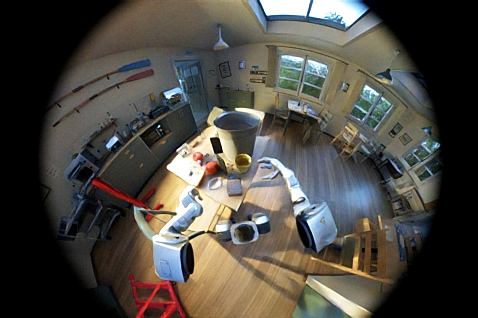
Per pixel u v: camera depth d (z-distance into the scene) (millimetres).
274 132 2181
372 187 900
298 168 1468
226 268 610
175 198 1164
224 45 781
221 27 544
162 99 1230
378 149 1105
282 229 892
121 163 723
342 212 836
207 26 462
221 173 597
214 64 2031
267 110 2866
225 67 2074
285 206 1082
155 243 72
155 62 729
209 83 2375
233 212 1074
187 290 341
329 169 1407
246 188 527
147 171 1237
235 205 465
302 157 1632
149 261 465
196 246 765
